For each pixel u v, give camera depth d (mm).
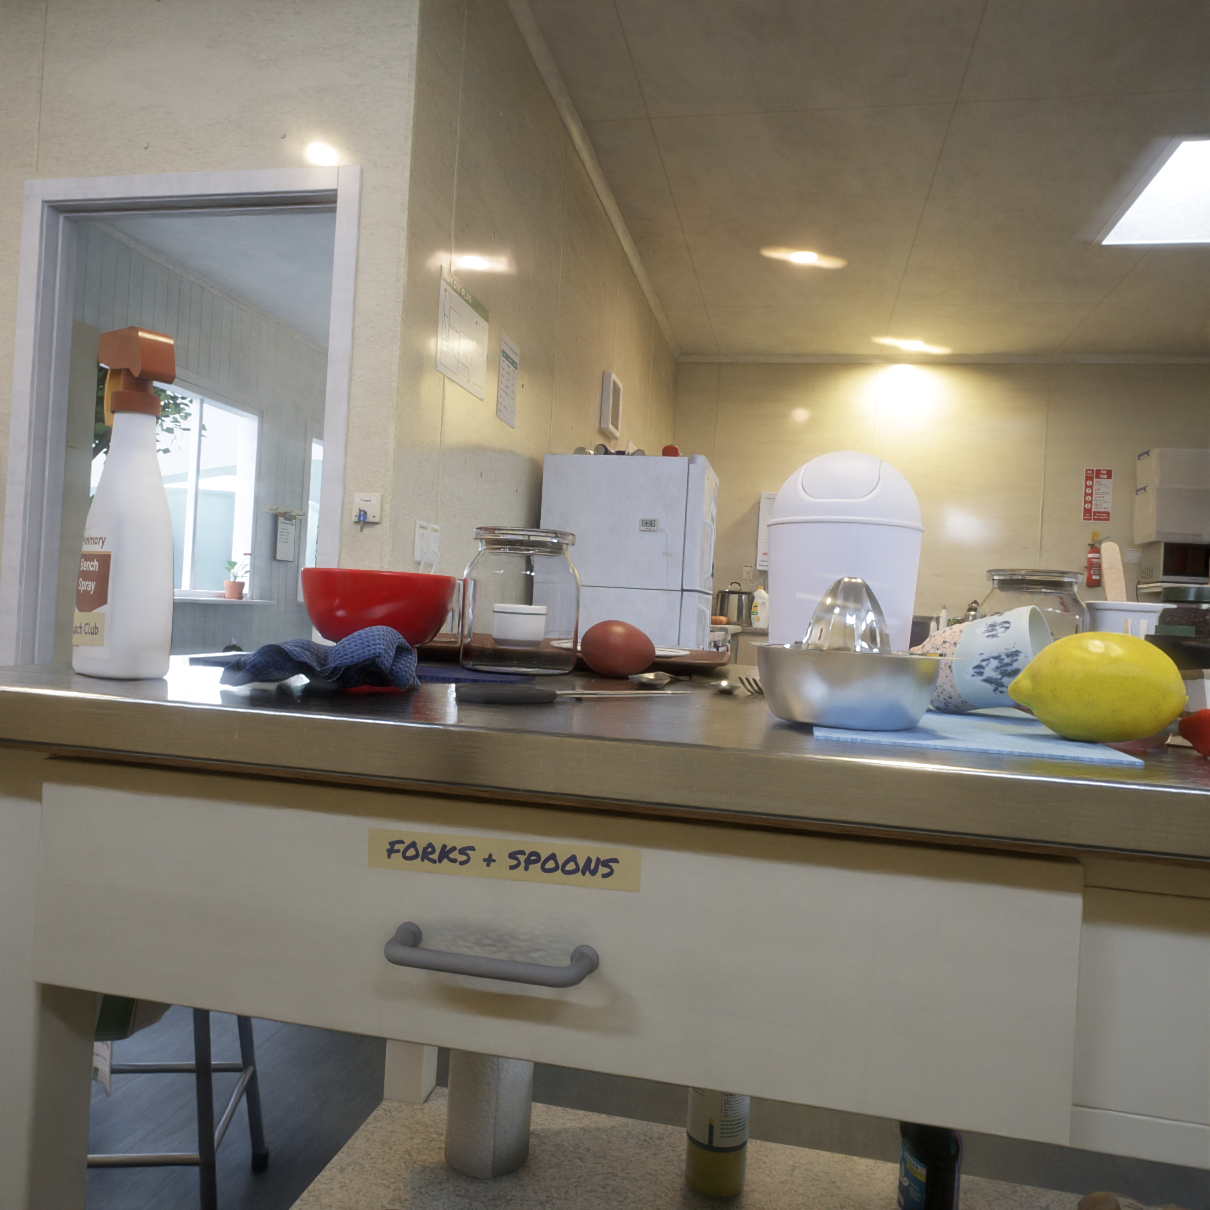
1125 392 6836
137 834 618
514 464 3502
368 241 2496
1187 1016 508
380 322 2486
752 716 677
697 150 4159
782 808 502
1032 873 507
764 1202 1188
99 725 588
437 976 574
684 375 7494
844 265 5401
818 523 755
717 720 638
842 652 591
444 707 624
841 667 594
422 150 2550
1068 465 6907
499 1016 566
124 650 680
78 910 626
